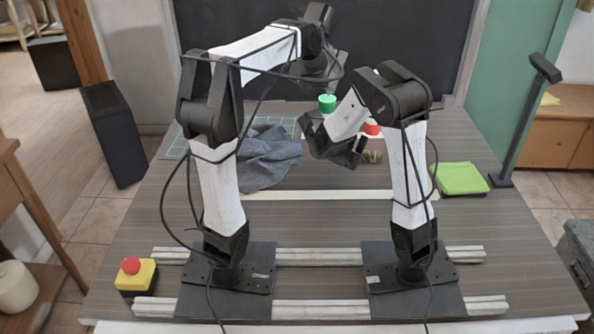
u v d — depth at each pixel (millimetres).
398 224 701
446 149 1198
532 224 932
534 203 1997
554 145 2034
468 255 823
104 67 2172
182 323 733
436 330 719
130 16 2067
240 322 737
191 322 735
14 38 3978
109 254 870
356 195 1030
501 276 810
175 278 819
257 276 770
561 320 720
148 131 2565
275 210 988
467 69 1328
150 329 724
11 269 1244
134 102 2434
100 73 2142
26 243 1580
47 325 1443
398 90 600
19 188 1127
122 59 2240
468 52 1278
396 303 727
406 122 604
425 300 730
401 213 688
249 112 1394
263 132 1265
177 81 1357
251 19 1263
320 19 723
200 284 757
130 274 746
